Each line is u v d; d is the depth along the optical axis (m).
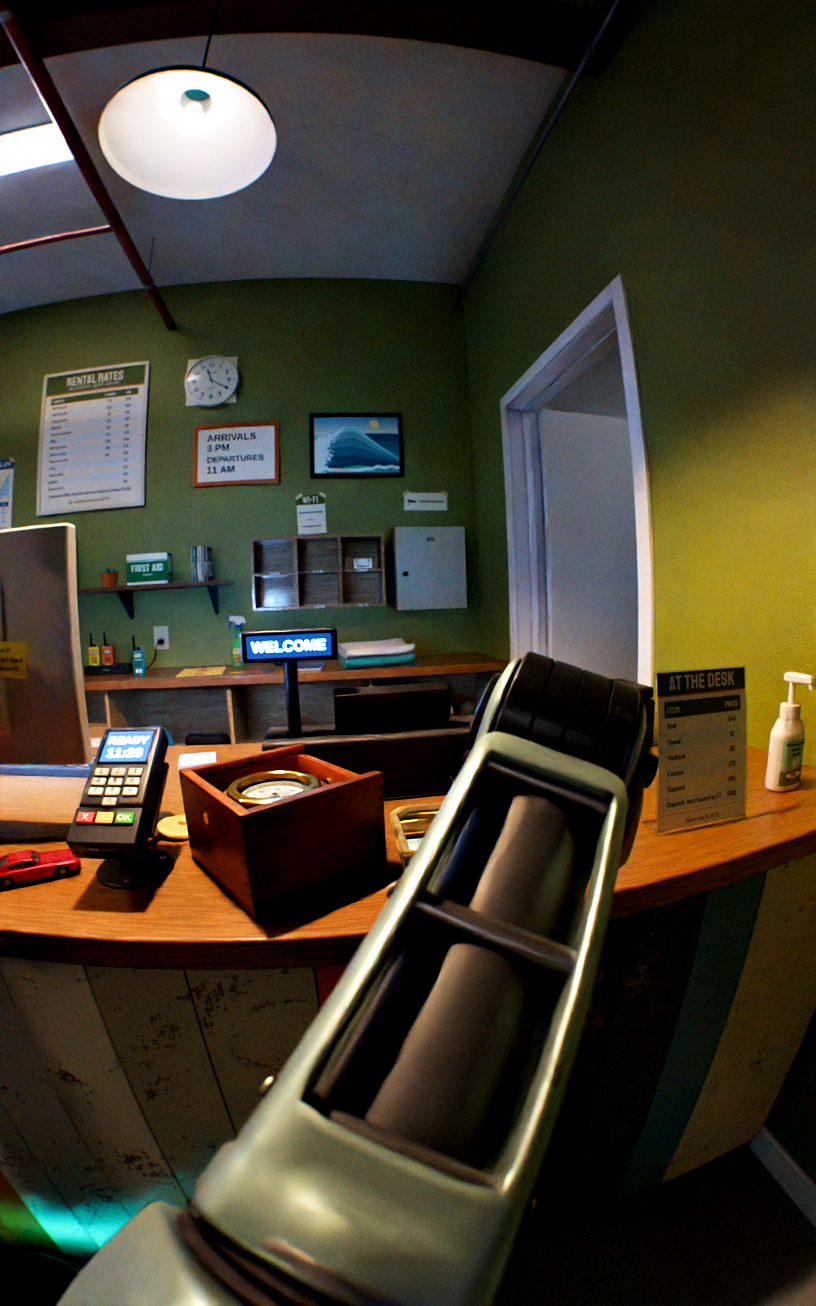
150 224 1.841
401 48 1.056
